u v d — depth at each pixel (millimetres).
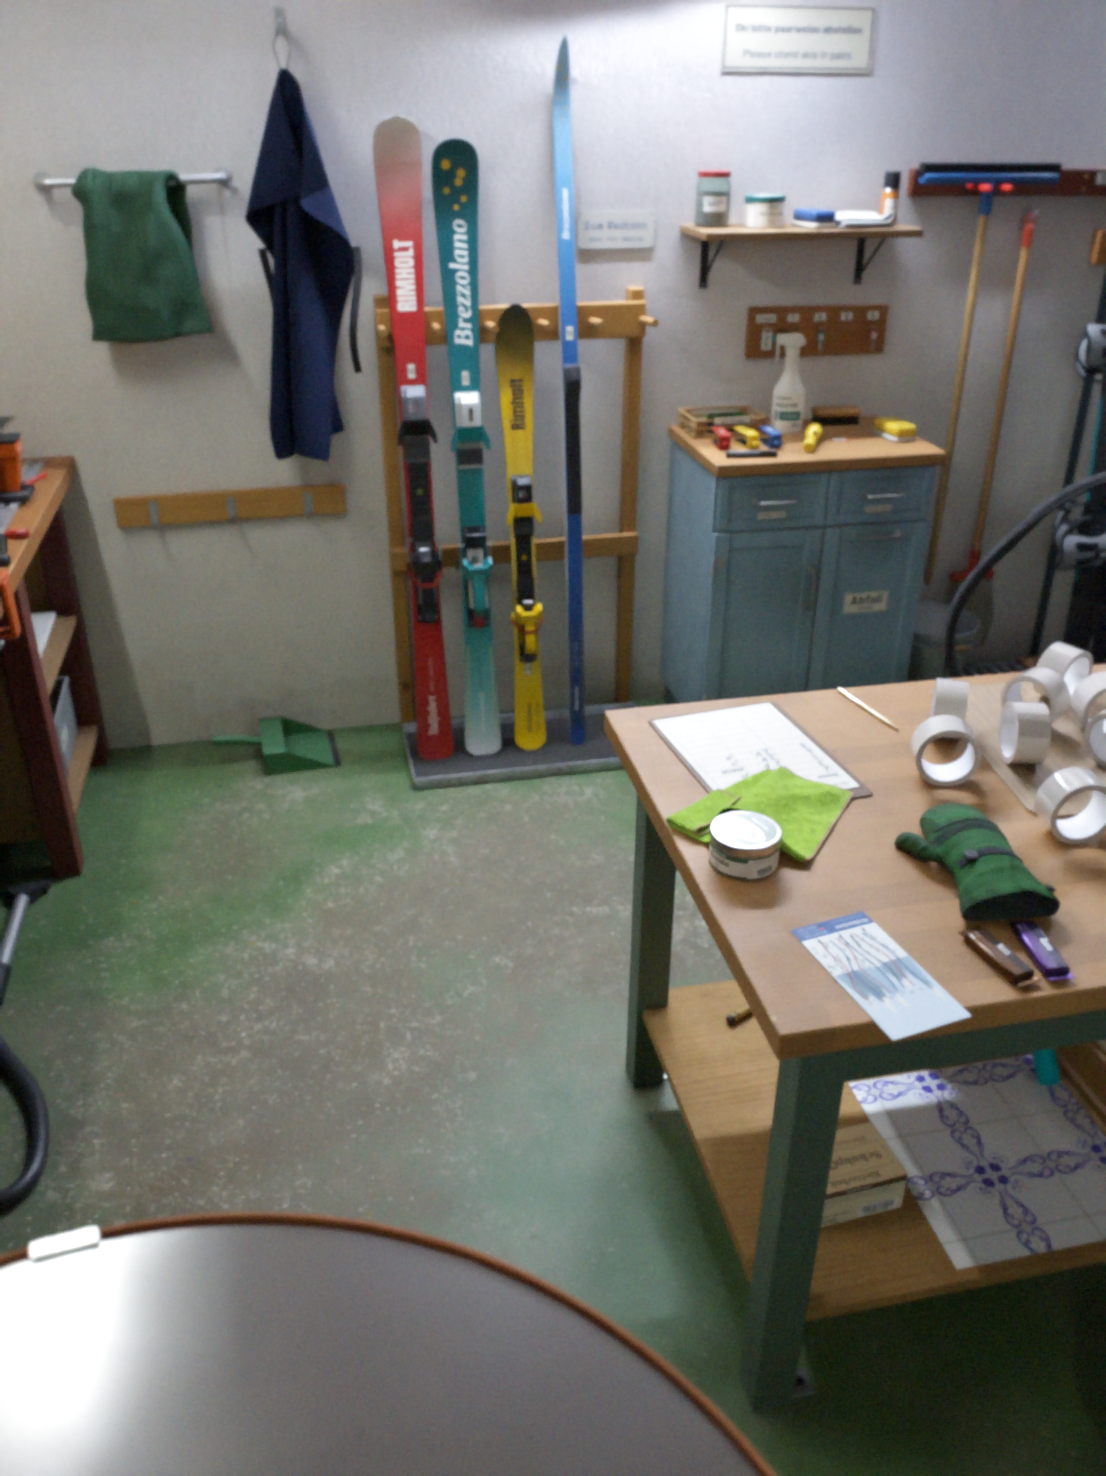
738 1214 1785
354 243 2966
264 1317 792
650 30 2873
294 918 2750
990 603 3756
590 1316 792
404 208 2917
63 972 2578
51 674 2828
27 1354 766
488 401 3215
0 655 2631
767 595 3205
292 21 2719
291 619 3390
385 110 2842
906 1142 1906
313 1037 2402
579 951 2644
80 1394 742
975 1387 1739
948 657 3067
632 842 3028
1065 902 1518
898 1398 1726
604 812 3154
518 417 3148
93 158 2767
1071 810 1706
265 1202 2041
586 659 3635
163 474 3135
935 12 2978
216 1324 787
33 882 2840
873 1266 1703
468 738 3392
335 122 2833
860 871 1581
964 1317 1841
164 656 3366
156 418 3066
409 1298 805
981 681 2091
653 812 1743
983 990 1369
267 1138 2168
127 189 2725
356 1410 735
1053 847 1629
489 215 2998
